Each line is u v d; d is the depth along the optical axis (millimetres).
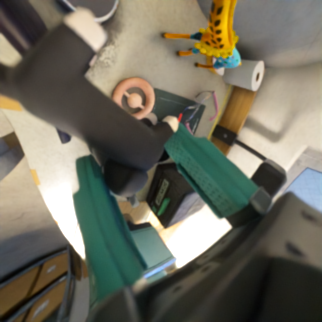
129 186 70
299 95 245
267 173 140
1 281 1268
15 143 165
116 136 55
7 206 801
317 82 225
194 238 639
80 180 54
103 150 56
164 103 277
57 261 1394
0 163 133
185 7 161
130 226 396
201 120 392
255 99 351
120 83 189
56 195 244
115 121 52
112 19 127
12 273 1289
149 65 209
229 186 53
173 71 242
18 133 138
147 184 427
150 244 361
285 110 275
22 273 1233
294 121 260
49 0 101
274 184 131
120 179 70
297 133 257
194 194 325
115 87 202
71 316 1260
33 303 1136
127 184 69
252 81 255
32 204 922
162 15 153
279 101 284
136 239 351
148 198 453
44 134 167
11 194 768
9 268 1211
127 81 190
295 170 336
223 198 59
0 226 866
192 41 212
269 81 295
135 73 206
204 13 193
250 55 271
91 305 229
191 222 655
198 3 180
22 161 702
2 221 849
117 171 70
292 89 254
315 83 227
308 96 234
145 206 486
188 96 306
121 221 63
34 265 1287
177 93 283
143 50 183
